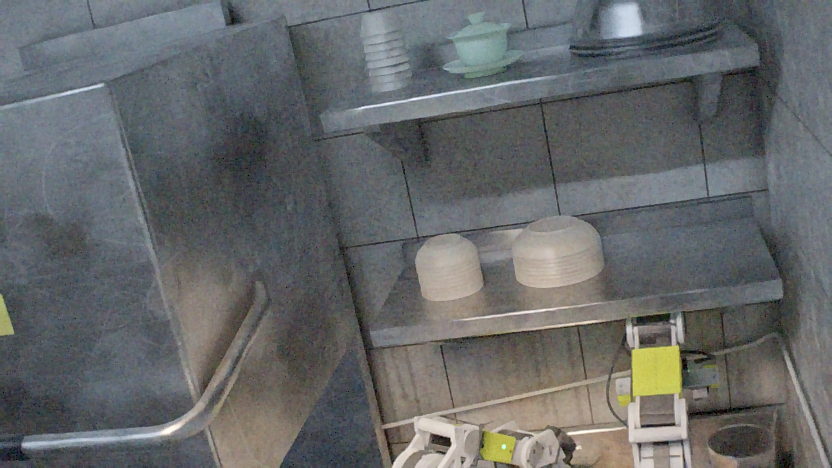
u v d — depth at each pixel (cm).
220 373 112.5
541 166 166.6
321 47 166.7
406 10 162.1
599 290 144.9
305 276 151.2
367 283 179.4
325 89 169.0
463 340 179.7
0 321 112.3
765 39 138.3
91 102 101.2
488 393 182.3
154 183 108.1
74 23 173.1
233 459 117.9
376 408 182.4
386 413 187.5
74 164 103.9
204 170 121.1
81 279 108.4
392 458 190.6
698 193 163.2
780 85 131.0
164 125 112.1
